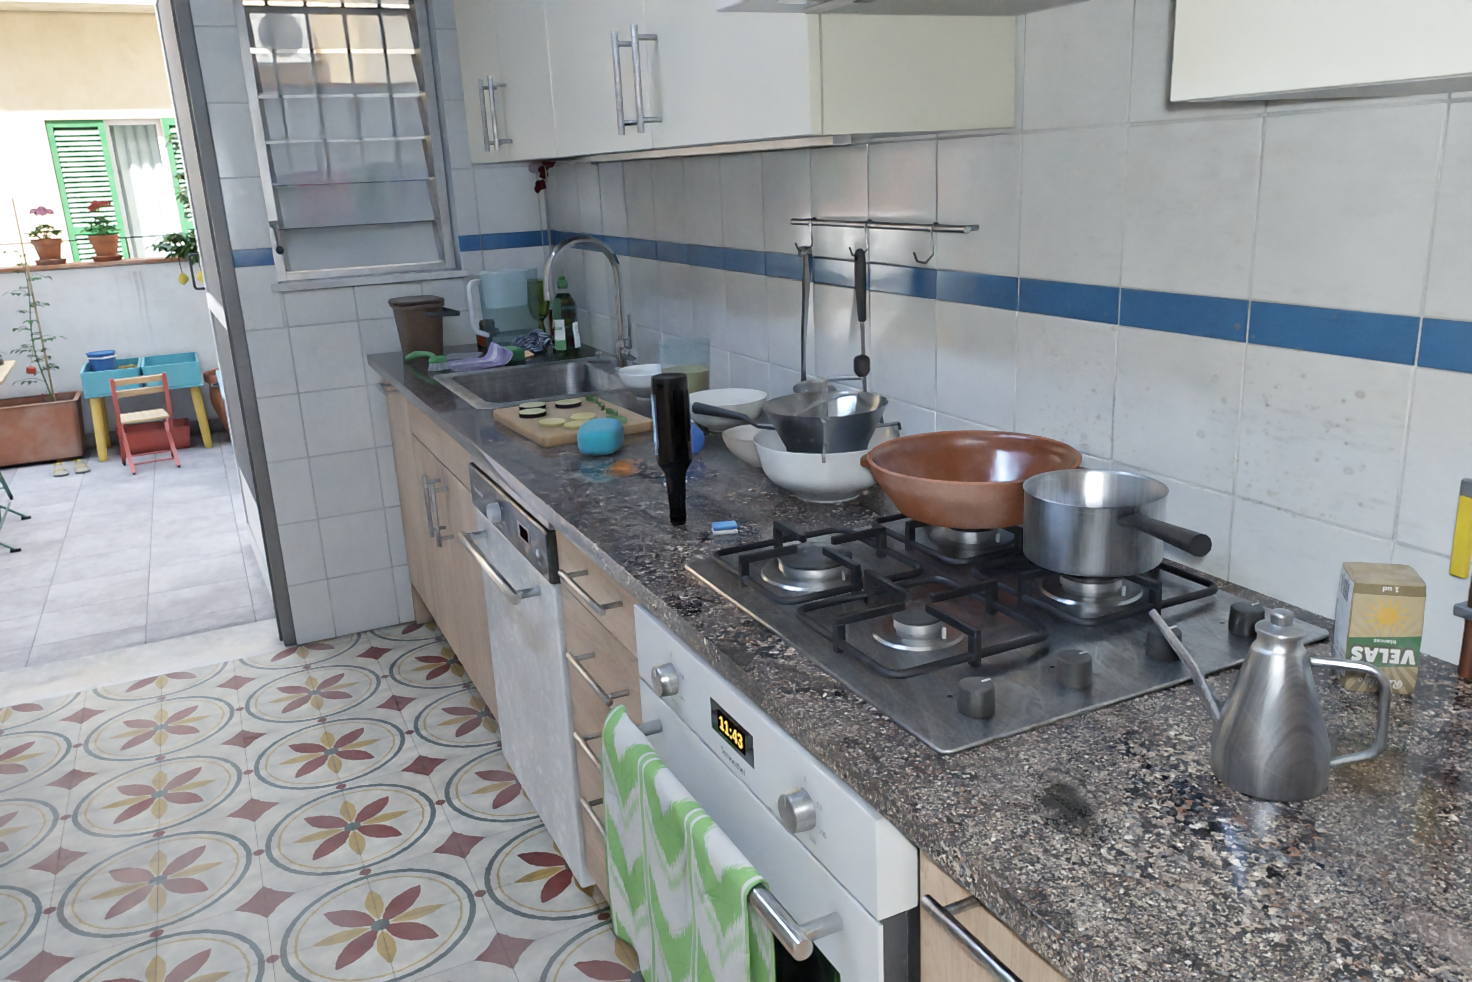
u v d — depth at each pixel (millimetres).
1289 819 895
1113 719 1062
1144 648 1195
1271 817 898
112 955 2209
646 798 1369
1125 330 1480
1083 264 1529
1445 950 746
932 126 1542
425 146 3610
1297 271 1239
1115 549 1267
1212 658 1165
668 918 1366
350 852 2505
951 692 1116
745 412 2238
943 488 1417
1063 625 1262
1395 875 823
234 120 3231
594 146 2205
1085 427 1576
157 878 2447
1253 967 737
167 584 4265
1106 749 1010
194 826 2639
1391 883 814
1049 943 788
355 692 3288
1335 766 927
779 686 1159
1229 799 925
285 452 3493
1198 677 962
